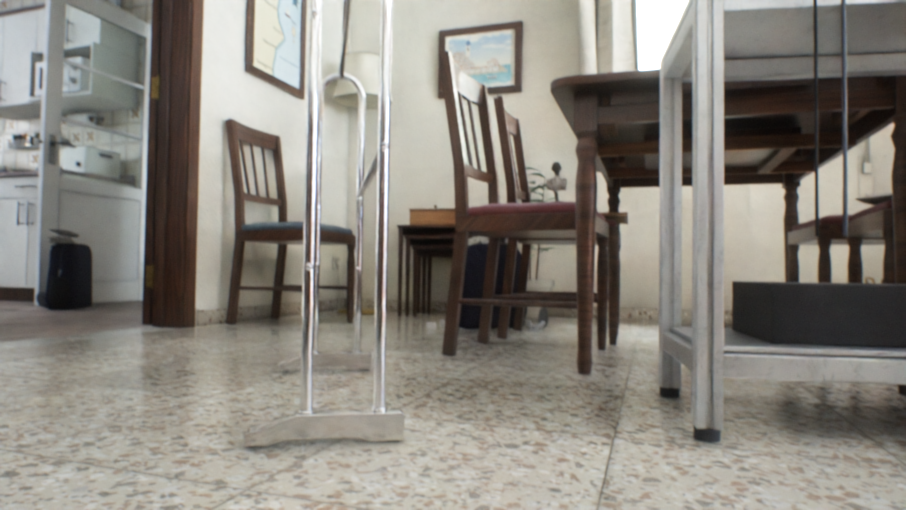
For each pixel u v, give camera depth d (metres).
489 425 1.030
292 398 1.218
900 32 1.113
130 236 4.255
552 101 3.529
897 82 1.339
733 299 1.213
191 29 2.600
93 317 3.013
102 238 4.044
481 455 0.861
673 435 0.980
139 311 3.455
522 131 3.581
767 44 1.187
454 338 1.850
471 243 2.771
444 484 0.742
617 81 1.472
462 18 3.724
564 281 3.475
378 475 0.771
